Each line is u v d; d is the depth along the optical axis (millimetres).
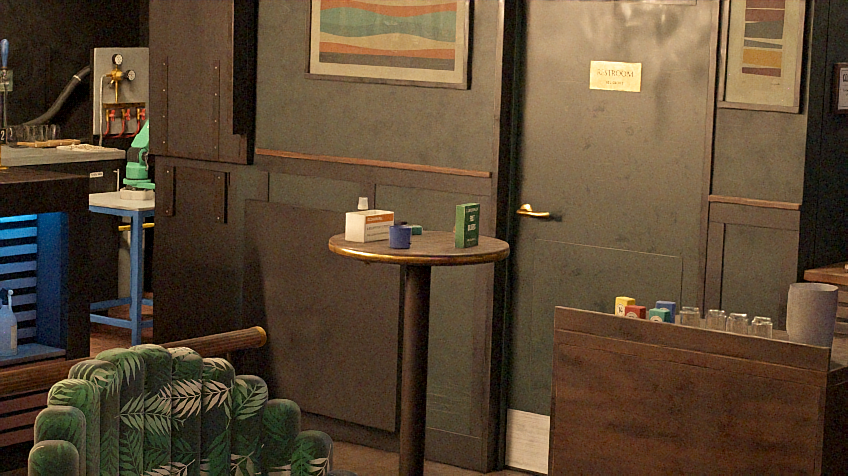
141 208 8960
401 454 5559
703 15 6323
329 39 7217
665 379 4758
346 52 7170
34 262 6879
